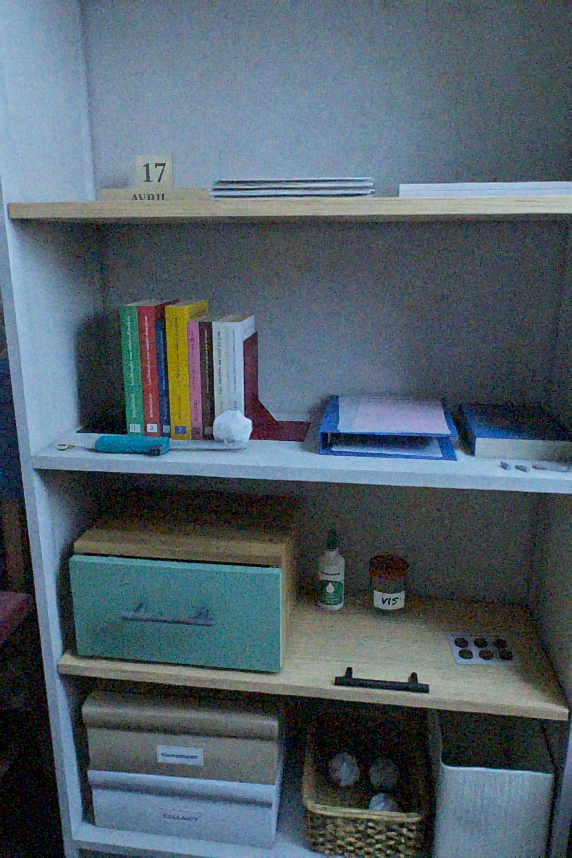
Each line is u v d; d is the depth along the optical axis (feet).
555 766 3.230
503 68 3.193
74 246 3.412
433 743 3.591
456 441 3.239
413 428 3.008
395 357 3.633
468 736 4.155
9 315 2.886
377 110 3.321
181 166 3.529
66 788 3.552
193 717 3.408
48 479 3.224
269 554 3.155
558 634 3.258
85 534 3.377
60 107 3.213
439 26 3.185
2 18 2.702
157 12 3.348
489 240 3.406
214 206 2.651
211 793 3.515
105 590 3.253
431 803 3.684
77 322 3.477
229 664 3.264
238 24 3.309
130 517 3.585
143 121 3.496
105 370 3.861
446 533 3.859
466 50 3.195
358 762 4.150
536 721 3.602
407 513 3.861
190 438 3.272
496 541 3.828
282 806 3.848
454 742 4.182
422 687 3.114
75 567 3.243
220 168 3.503
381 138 3.352
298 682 3.204
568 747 3.050
